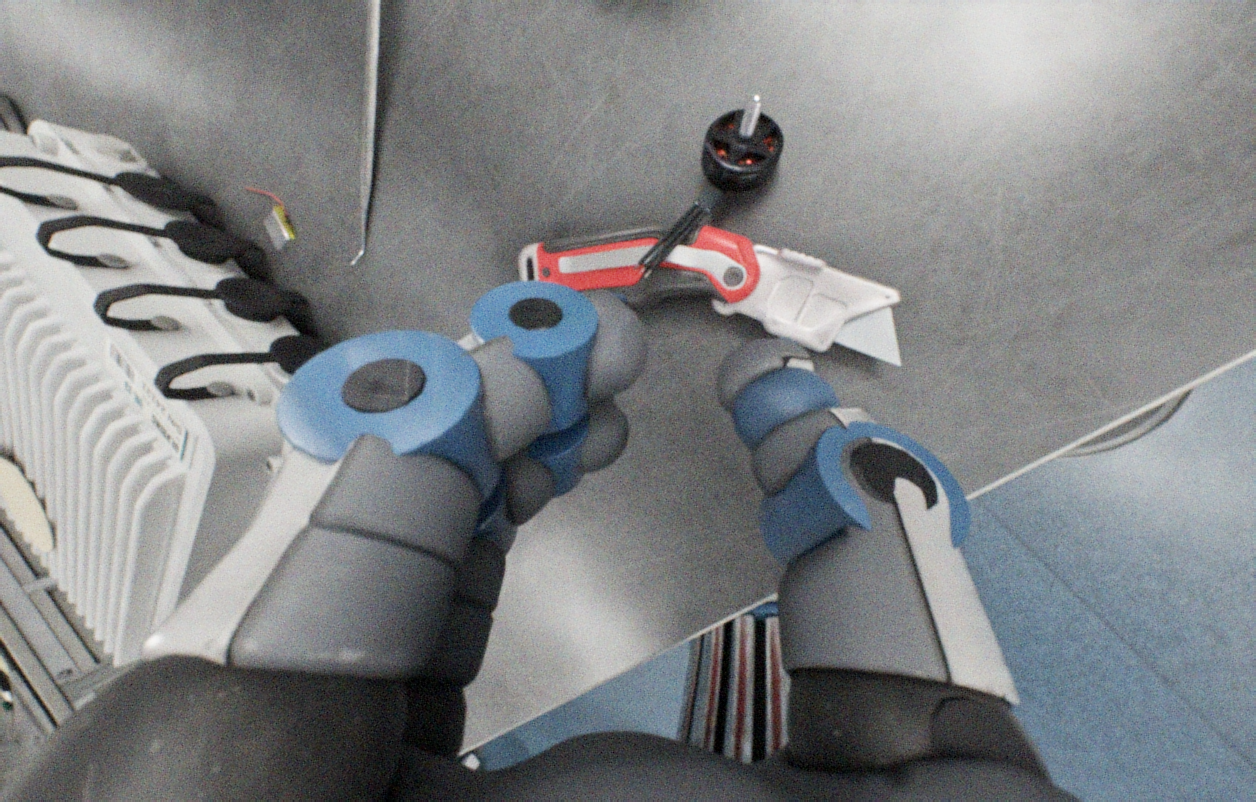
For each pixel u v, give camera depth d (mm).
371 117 203
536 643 259
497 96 179
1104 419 127
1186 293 114
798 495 70
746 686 468
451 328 223
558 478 88
